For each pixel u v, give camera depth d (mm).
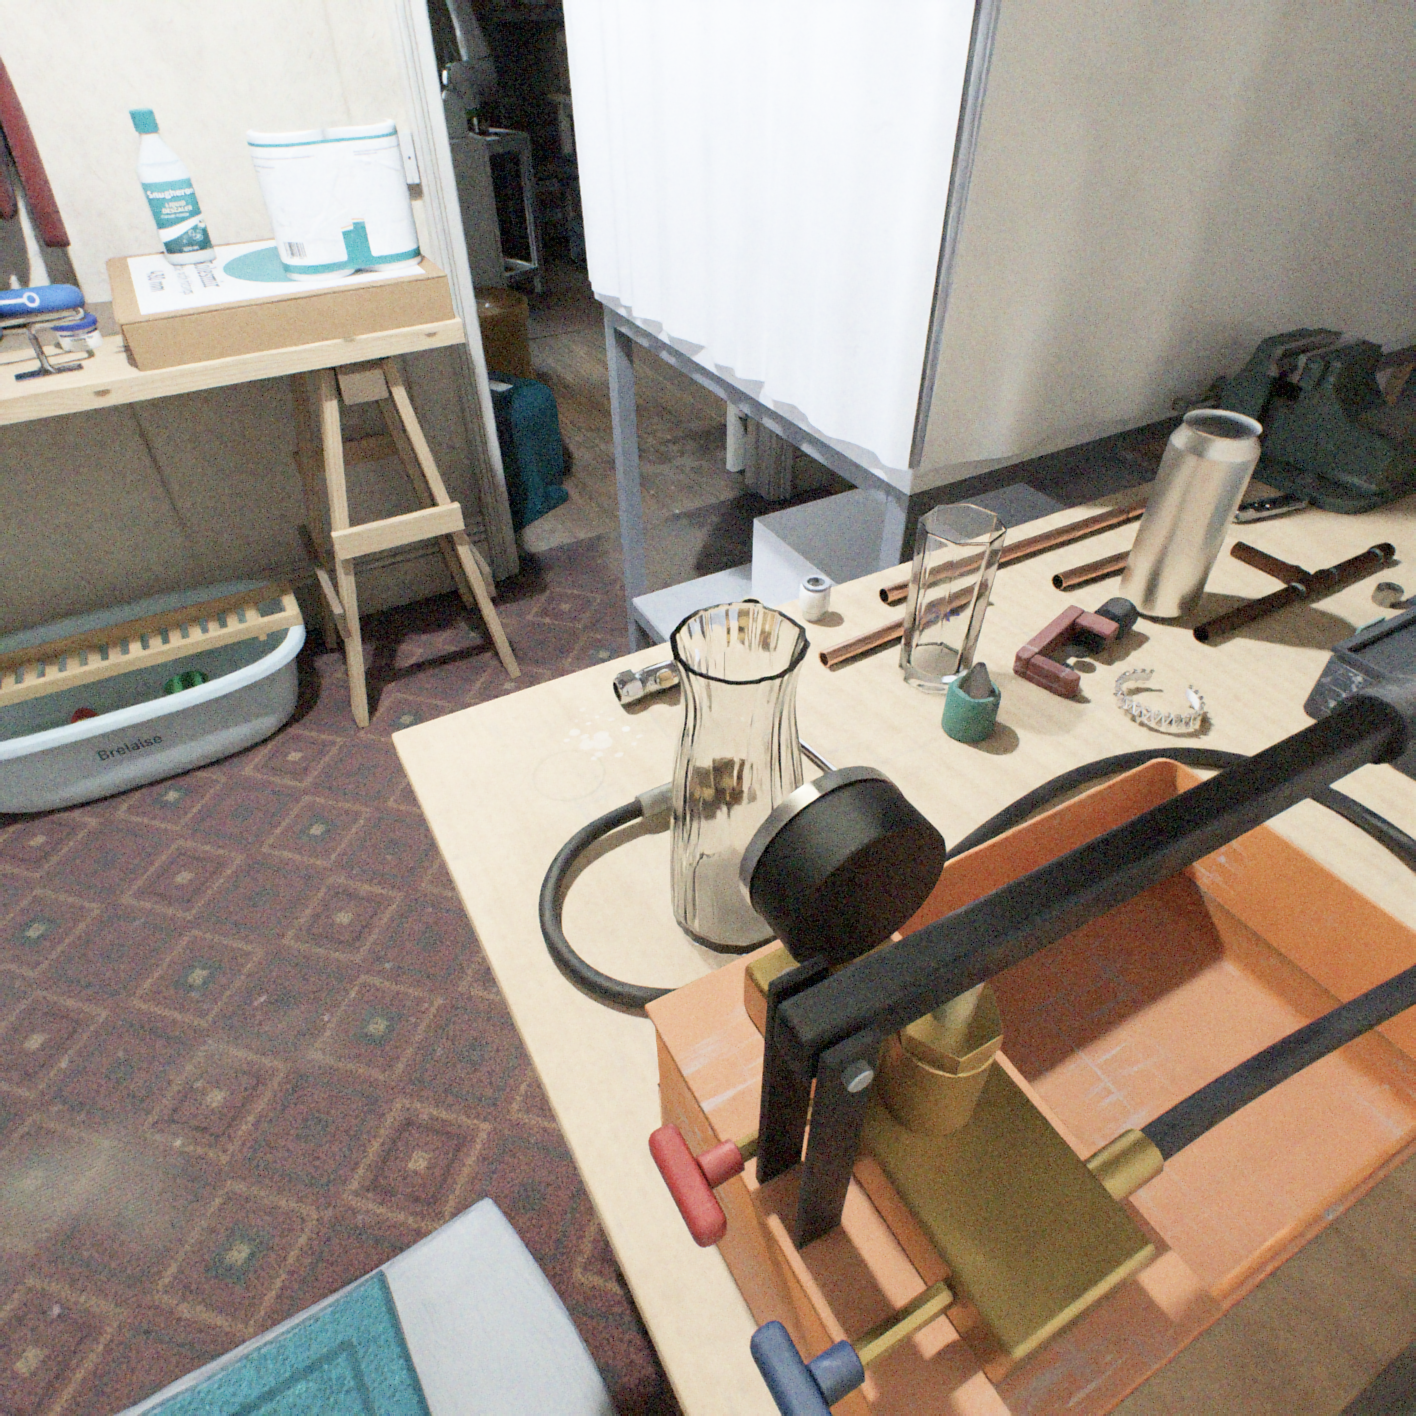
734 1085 354
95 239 1605
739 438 2776
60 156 1522
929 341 871
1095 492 2720
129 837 1703
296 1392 1006
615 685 714
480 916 560
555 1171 1229
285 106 1629
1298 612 801
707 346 1246
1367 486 931
